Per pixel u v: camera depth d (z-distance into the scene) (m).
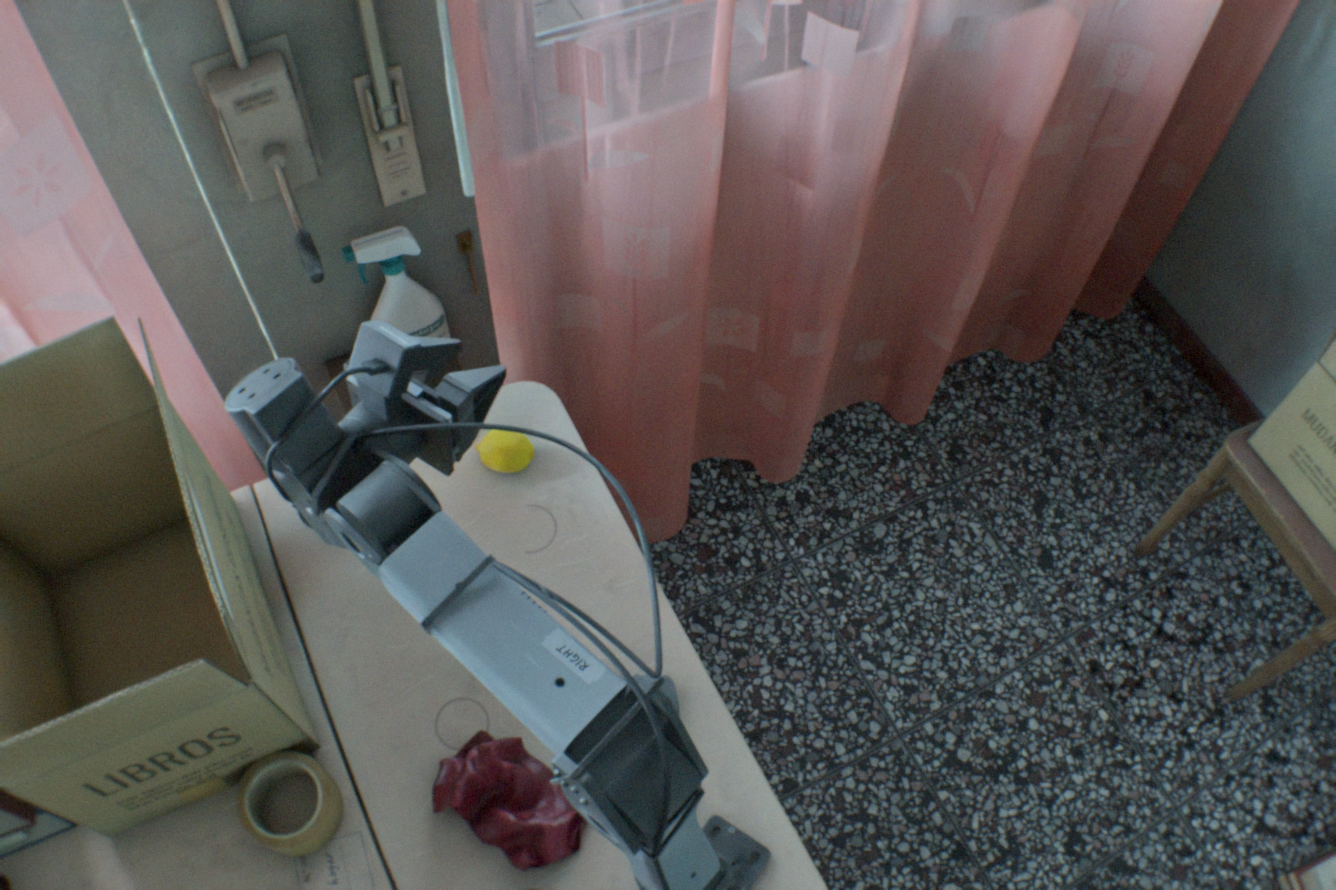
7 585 0.979
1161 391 2.270
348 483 0.713
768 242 1.528
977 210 1.627
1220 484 2.137
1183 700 1.862
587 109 1.406
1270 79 1.811
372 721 1.058
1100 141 1.721
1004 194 1.583
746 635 1.918
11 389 0.897
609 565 1.174
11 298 0.901
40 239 0.864
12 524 1.016
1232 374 2.212
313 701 1.066
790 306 1.606
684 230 1.282
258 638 0.967
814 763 1.787
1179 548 2.047
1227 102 1.781
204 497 0.992
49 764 0.775
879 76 1.218
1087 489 2.119
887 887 1.667
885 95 1.254
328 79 1.121
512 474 1.233
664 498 1.848
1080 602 1.975
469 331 1.608
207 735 0.884
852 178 1.363
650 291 1.361
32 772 0.772
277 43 1.046
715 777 1.045
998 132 1.493
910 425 2.190
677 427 1.666
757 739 1.809
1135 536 2.060
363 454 0.717
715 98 1.133
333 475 0.704
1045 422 2.208
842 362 2.024
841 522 2.056
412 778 1.027
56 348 0.896
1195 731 1.827
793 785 1.764
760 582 1.979
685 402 1.623
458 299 1.536
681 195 1.227
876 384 2.135
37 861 0.942
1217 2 1.441
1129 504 2.102
